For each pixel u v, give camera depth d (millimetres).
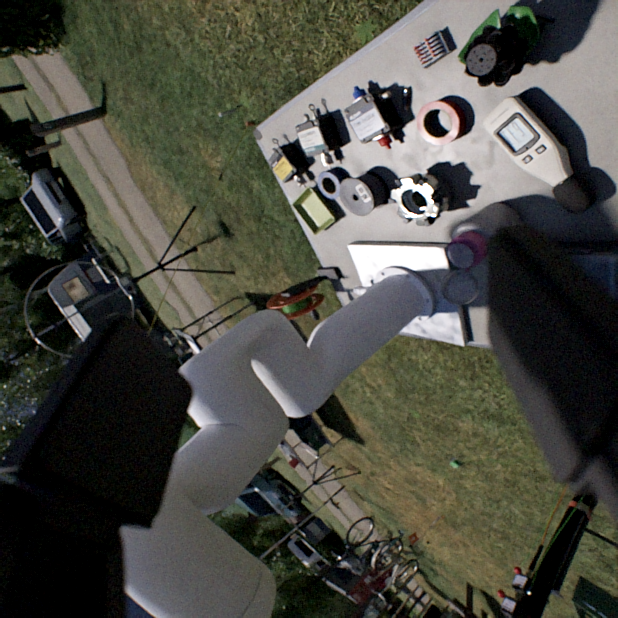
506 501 2212
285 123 591
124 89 2615
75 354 61
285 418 419
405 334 726
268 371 458
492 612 4452
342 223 658
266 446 380
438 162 435
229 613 221
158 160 2997
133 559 204
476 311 547
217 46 1543
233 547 257
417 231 539
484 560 3300
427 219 449
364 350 520
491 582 3593
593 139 290
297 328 3003
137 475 60
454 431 2163
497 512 2379
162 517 229
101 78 2844
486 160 386
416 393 2235
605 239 336
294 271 2436
